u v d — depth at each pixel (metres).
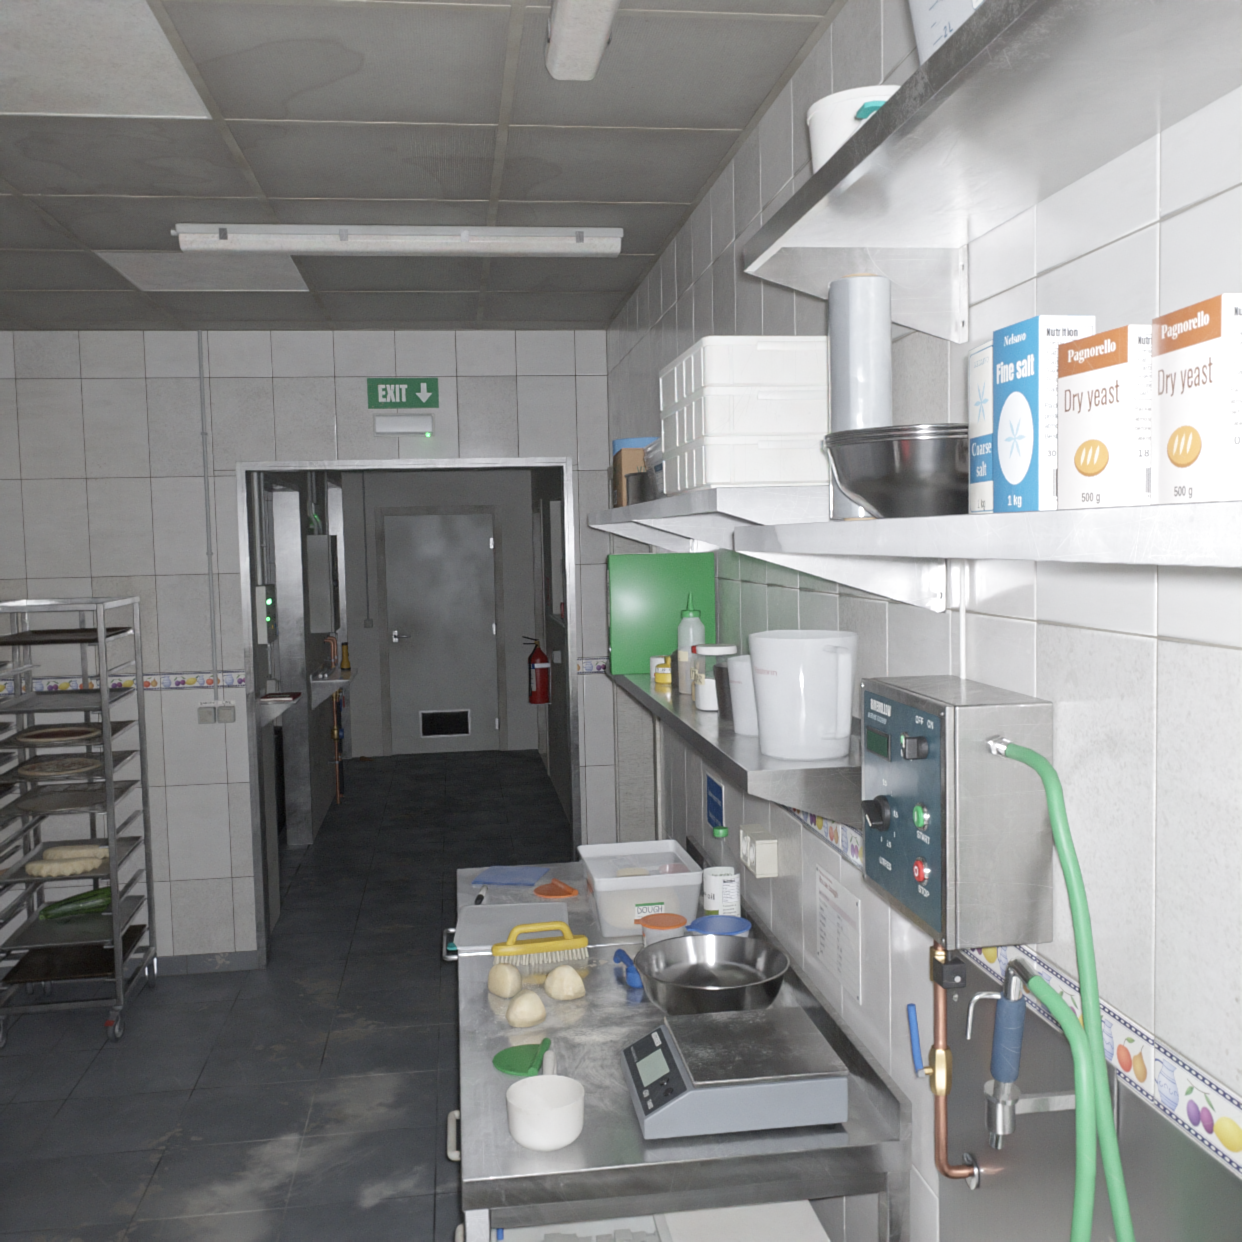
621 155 2.911
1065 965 1.439
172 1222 3.341
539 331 5.302
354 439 5.228
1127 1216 1.250
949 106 1.106
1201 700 1.160
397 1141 3.763
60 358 5.052
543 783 9.236
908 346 1.865
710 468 1.884
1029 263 1.471
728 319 3.039
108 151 2.795
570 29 2.012
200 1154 3.711
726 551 3.144
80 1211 3.407
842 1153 1.906
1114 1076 1.329
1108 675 1.324
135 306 4.586
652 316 4.147
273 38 2.194
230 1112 3.982
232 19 2.111
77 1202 3.454
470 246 3.528
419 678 10.591
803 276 1.636
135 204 3.229
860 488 1.361
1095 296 1.325
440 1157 3.659
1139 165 1.234
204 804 5.242
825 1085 1.954
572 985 2.531
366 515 10.443
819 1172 1.903
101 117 2.566
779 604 2.650
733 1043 2.067
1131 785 1.286
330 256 3.863
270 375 5.166
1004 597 1.567
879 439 1.311
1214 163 1.114
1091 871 1.373
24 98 2.453
